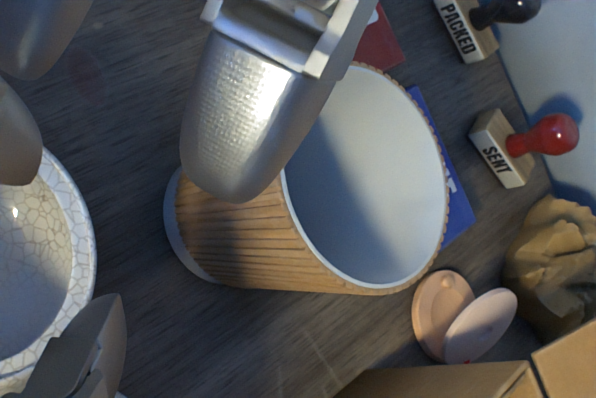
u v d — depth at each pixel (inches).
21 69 7.02
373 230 16.33
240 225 14.14
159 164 16.83
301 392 18.08
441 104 22.90
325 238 17.15
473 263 22.57
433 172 15.62
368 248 16.12
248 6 6.33
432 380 17.04
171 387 16.08
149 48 17.15
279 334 17.98
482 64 24.51
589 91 24.50
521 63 25.66
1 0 6.72
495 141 22.77
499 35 25.75
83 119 15.90
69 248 13.86
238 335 17.31
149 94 16.96
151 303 16.15
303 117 6.25
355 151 16.59
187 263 16.59
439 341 20.78
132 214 16.23
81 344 9.12
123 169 16.28
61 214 13.81
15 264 14.15
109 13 16.67
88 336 9.28
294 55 5.91
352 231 16.72
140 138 16.65
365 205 16.68
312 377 18.34
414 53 22.57
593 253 21.89
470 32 23.02
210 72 6.12
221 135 6.20
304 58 5.89
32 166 5.61
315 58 5.85
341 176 17.03
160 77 17.20
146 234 16.35
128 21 16.93
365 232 16.46
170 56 17.45
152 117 16.91
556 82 25.12
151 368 15.88
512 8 21.75
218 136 6.22
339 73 6.23
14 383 10.97
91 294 11.96
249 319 17.56
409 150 15.87
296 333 18.28
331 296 19.11
